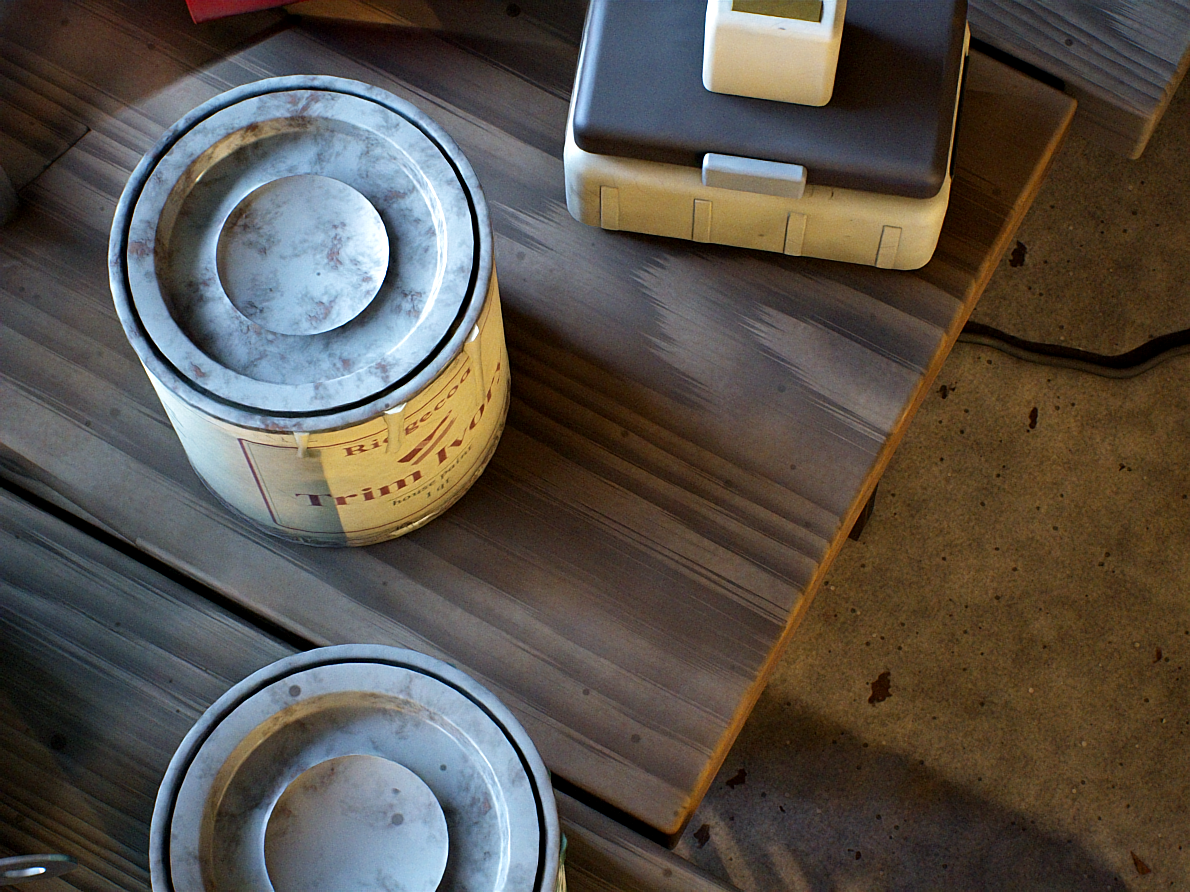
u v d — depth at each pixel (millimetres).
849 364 935
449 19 975
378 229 825
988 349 1696
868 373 934
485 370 857
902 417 931
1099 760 1621
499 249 950
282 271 822
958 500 1668
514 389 935
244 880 770
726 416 931
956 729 1628
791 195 889
